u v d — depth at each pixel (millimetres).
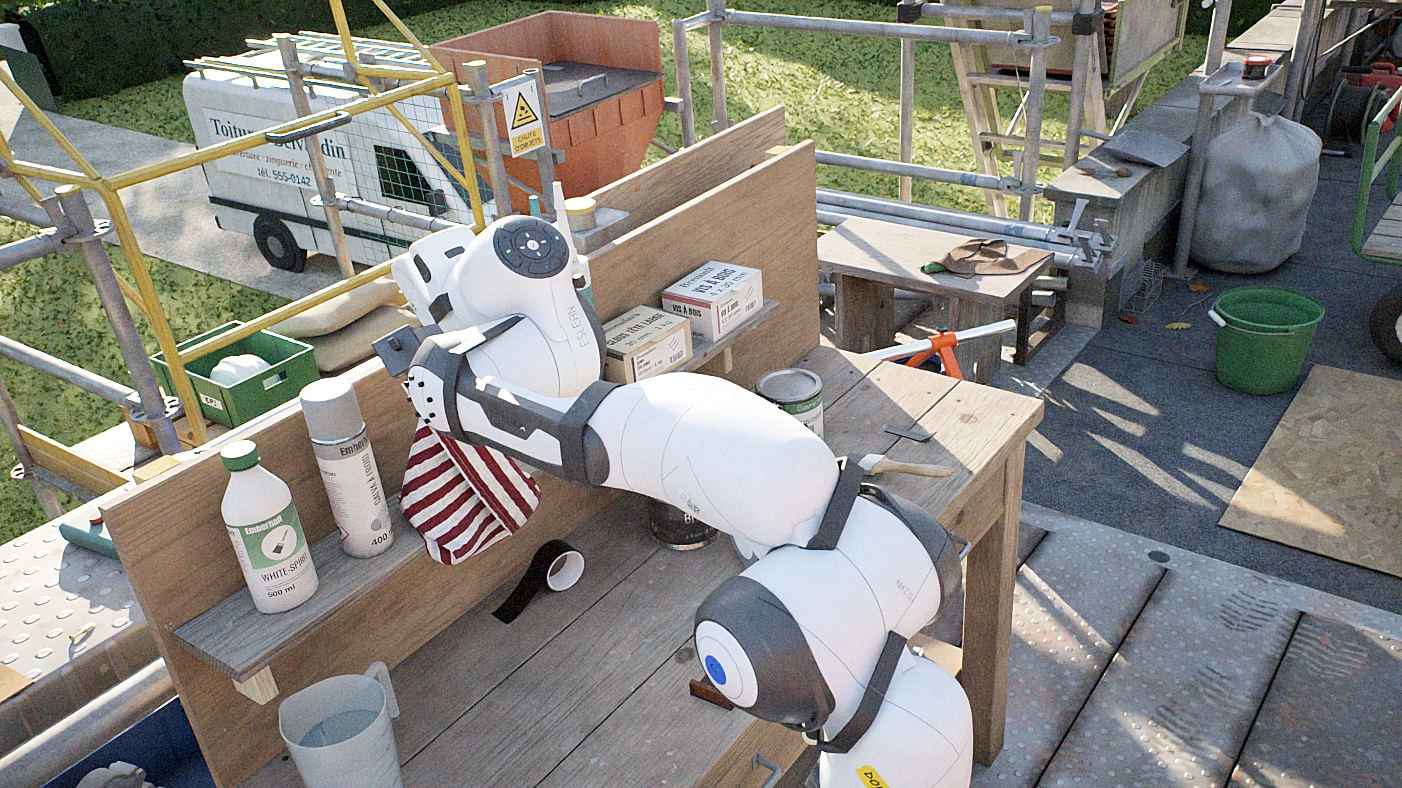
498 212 3754
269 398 3504
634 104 4218
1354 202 4838
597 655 1521
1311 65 5164
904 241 3676
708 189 2041
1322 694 2507
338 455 1255
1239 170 4101
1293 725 2437
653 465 887
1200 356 3804
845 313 3668
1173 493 3159
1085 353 3871
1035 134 3853
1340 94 5258
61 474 3602
